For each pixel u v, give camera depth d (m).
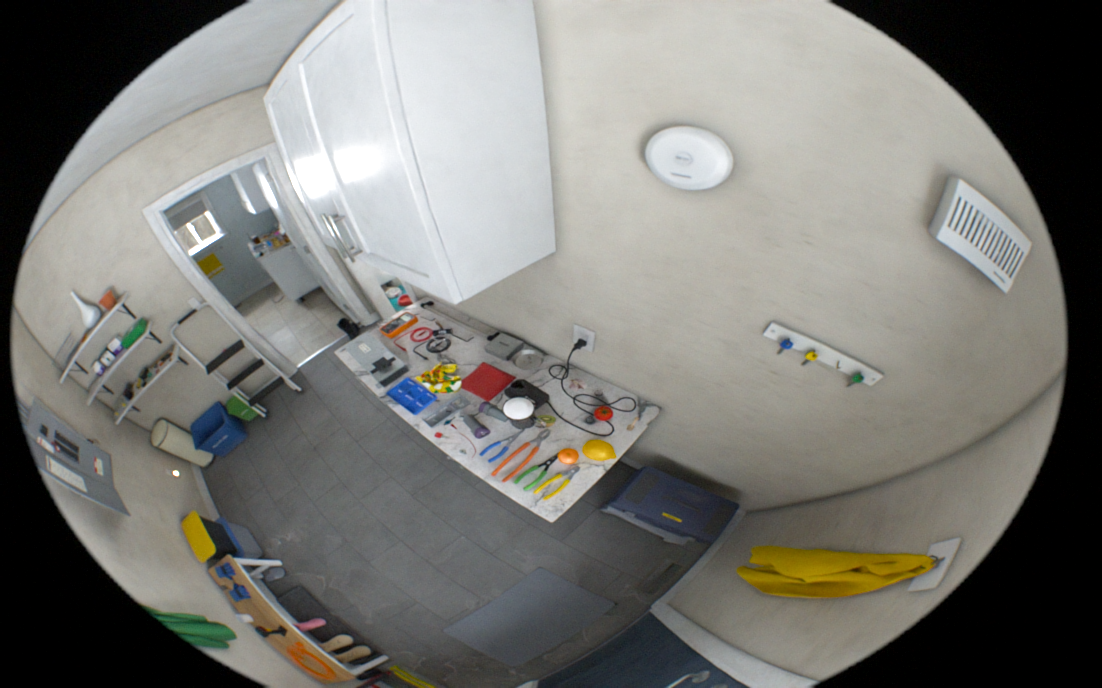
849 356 0.408
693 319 0.627
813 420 0.569
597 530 1.330
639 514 1.025
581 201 0.565
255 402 1.781
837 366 0.420
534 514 1.429
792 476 0.761
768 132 0.252
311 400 2.064
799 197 0.303
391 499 1.494
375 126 0.295
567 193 0.567
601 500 1.468
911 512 0.254
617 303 0.741
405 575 1.106
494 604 0.982
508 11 0.177
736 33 0.116
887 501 0.380
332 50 0.173
